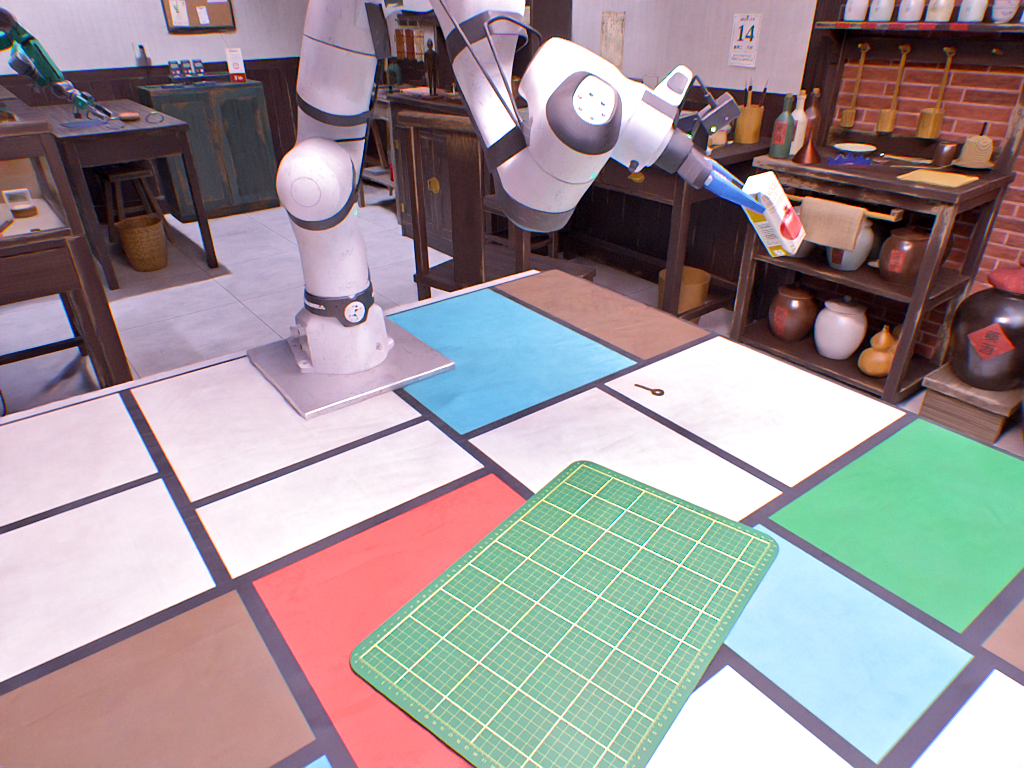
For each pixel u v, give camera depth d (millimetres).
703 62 2973
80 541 865
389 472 981
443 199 3868
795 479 951
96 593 788
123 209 4103
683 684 668
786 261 2540
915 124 2399
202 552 844
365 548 845
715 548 831
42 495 948
